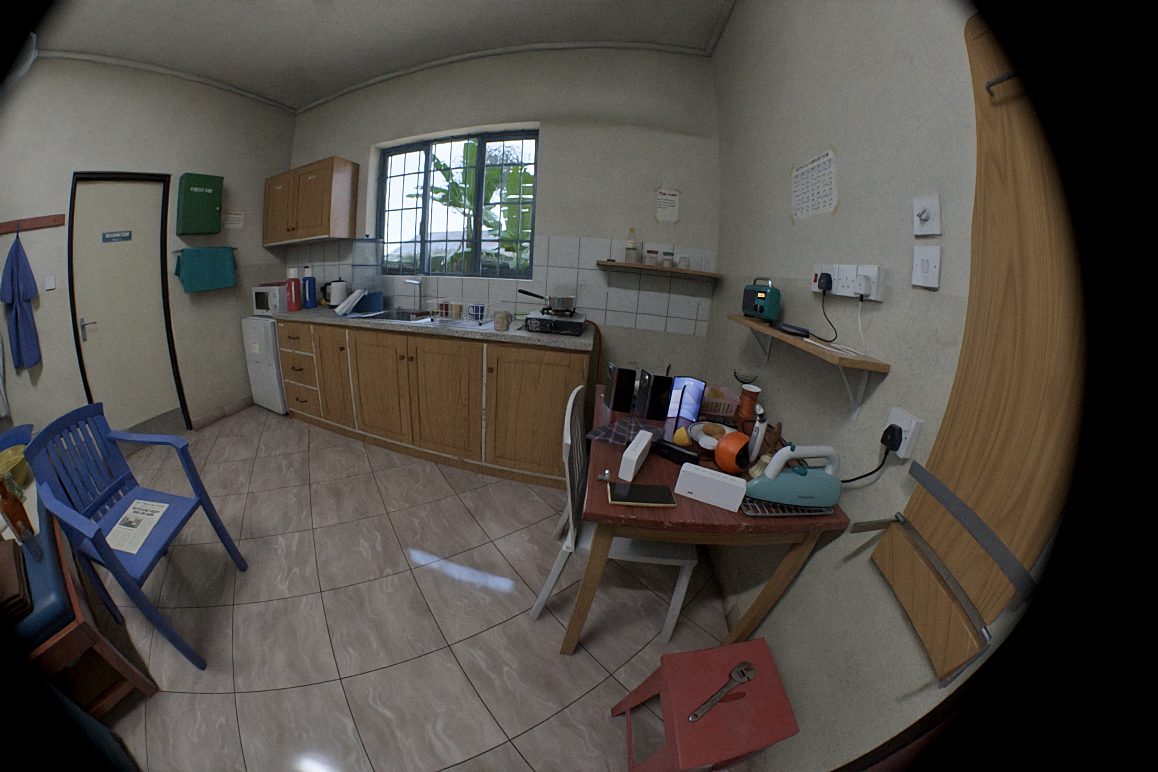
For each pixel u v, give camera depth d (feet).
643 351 6.643
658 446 2.697
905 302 1.242
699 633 2.724
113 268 3.674
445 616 3.182
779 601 2.019
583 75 5.551
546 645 2.847
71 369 2.655
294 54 4.712
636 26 4.371
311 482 5.368
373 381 6.453
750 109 3.506
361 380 6.548
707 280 5.915
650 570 3.900
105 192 2.958
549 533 4.773
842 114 1.555
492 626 3.099
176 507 2.313
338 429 7.268
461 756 1.485
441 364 5.894
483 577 3.861
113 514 1.677
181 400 5.851
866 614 0.912
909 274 1.178
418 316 6.863
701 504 2.015
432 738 1.641
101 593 1.043
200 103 4.411
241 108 5.673
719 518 1.842
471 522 4.952
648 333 6.532
